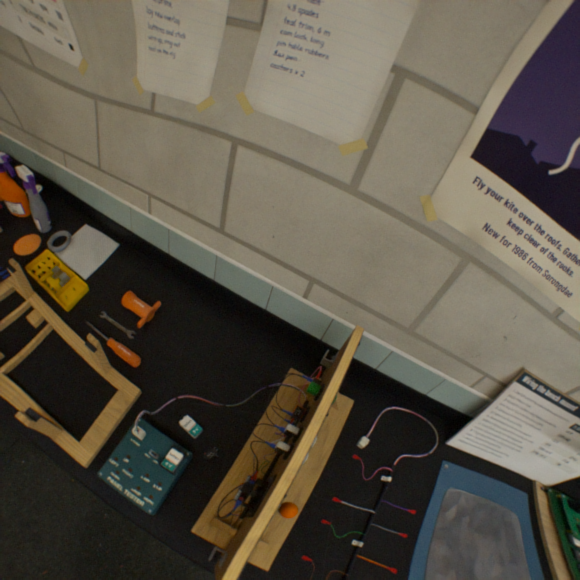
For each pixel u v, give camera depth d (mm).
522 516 647
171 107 553
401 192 497
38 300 681
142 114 590
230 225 698
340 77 409
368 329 725
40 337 628
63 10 491
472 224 471
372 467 684
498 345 592
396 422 774
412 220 521
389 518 601
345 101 433
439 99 372
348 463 680
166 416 645
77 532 997
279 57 417
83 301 748
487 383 670
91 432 544
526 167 367
